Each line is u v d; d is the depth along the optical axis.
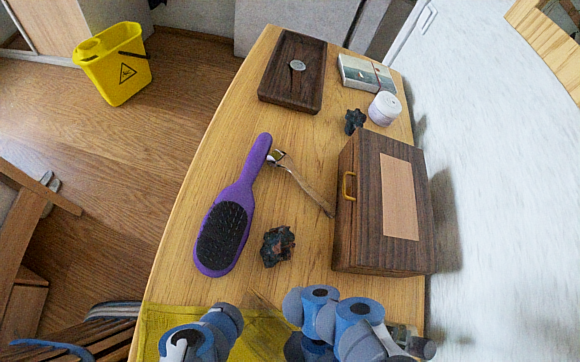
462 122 0.345
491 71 0.282
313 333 0.096
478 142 0.300
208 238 0.258
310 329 0.096
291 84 0.438
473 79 0.325
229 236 0.267
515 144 0.229
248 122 0.376
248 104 0.393
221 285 0.257
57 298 0.713
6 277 0.458
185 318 0.223
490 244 0.240
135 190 1.098
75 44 1.130
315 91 0.444
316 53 0.516
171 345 0.071
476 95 0.315
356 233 0.249
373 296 0.298
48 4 0.808
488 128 0.282
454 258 0.299
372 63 0.526
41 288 0.647
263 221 0.308
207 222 0.259
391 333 0.245
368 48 1.575
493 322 0.196
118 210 1.021
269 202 0.323
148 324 0.208
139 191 1.103
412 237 0.262
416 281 0.324
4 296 0.437
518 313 0.169
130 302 0.761
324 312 0.092
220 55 1.750
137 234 1.005
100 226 0.952
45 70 1.222
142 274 0.930
